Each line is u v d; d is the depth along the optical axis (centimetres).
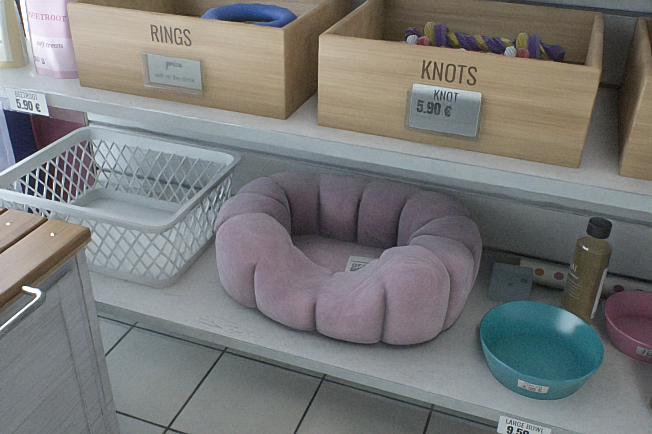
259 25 77.6
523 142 72.7
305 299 91.6
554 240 107.2
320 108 79.3
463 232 95.7
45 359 83.8
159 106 84.8
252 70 80.0
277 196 102.2
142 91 87.0
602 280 93.5
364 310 87.9
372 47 73.5
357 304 88.8
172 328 98.8
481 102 72.2
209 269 109.6
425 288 85.9
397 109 76.0
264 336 95.9
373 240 104.4
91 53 87.0
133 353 129.7
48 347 83.9
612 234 103.3
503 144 73.6
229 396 120.7
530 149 72.8
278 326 97.8
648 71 66.4
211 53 80.8
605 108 87.6
